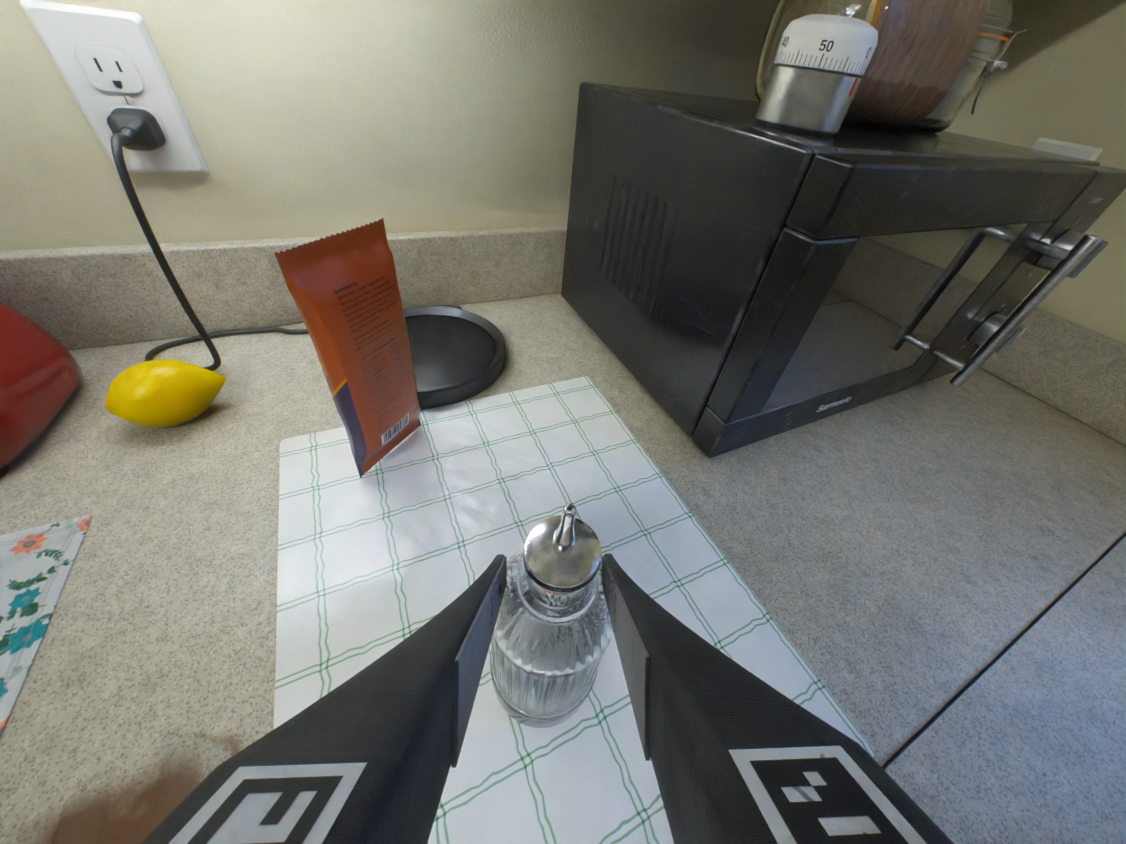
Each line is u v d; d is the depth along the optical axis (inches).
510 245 22.25
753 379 13.06
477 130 18.84
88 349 17.03
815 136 11.38
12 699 8.68
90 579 10.60
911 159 10.54
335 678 9.60
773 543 13.78
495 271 22.84
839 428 18.79
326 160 17.15
